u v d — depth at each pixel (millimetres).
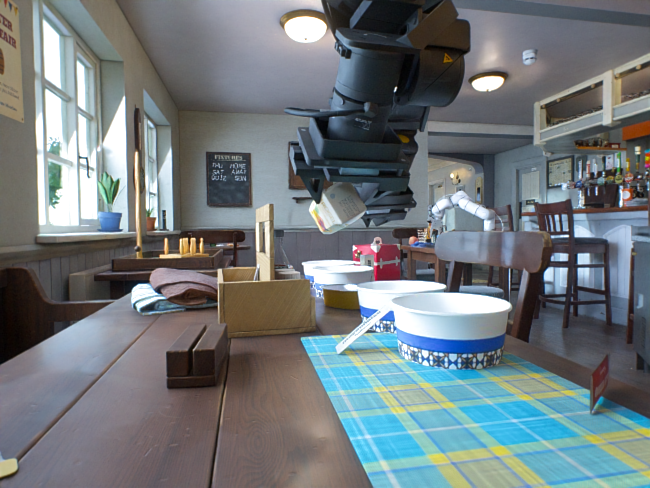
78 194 2407
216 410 379
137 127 3073
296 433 335
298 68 3847
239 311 630
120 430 343
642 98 3661
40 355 551
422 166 5785
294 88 4398
